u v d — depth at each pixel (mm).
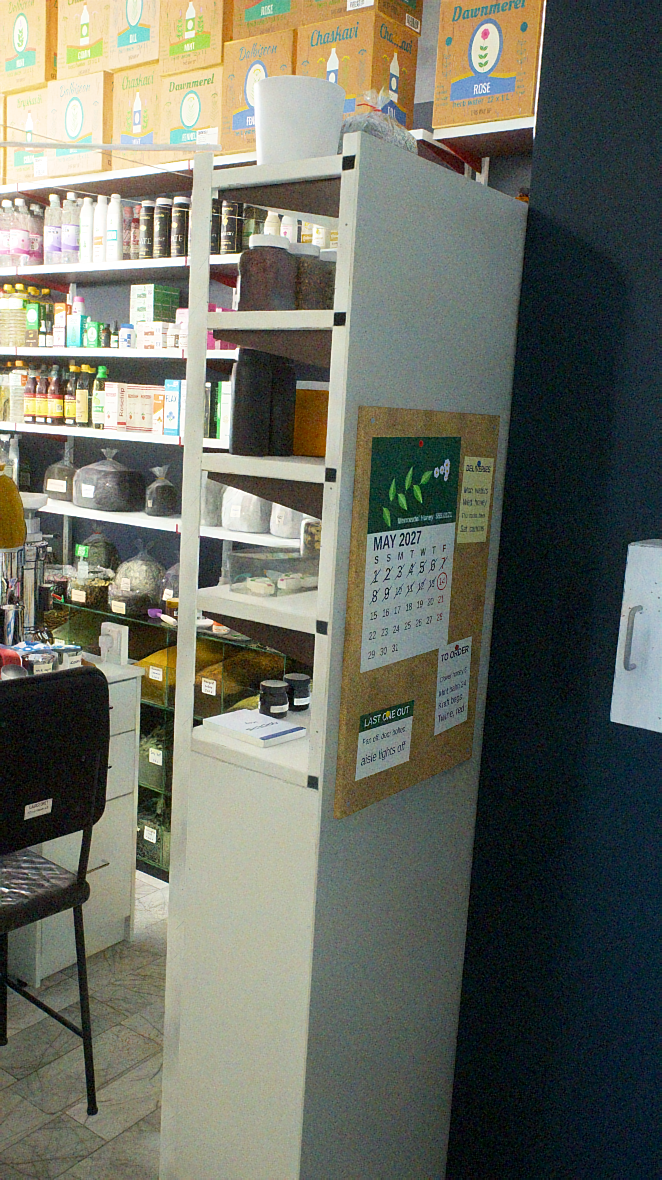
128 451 4447
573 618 1755
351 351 1404
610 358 1672
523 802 1847
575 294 1696
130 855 3401
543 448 1757
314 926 1537
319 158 1397
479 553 1754
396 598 1562
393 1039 1787
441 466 1611
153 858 3985
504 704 1850
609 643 1721
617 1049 1786
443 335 1585
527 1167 1918
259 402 1591
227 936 1648
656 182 1601
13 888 2505
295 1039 1582
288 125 1486
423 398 1566
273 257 1559
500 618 1838
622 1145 1798
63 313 4190
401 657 1599
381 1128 1800
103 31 3893
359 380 1428
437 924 1858
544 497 1765
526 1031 1890
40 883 2538
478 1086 1965
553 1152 1882
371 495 1469
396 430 1497
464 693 1783
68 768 2386
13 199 4446
